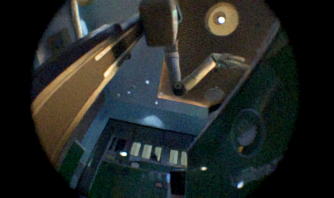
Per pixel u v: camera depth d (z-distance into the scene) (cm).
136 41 58.9
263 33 249.7
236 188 32.1
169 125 444.4
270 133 26.6
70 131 24.3
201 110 462.5
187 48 308.7
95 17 272.5
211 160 53.5
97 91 33.5
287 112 22.9
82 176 285.2
